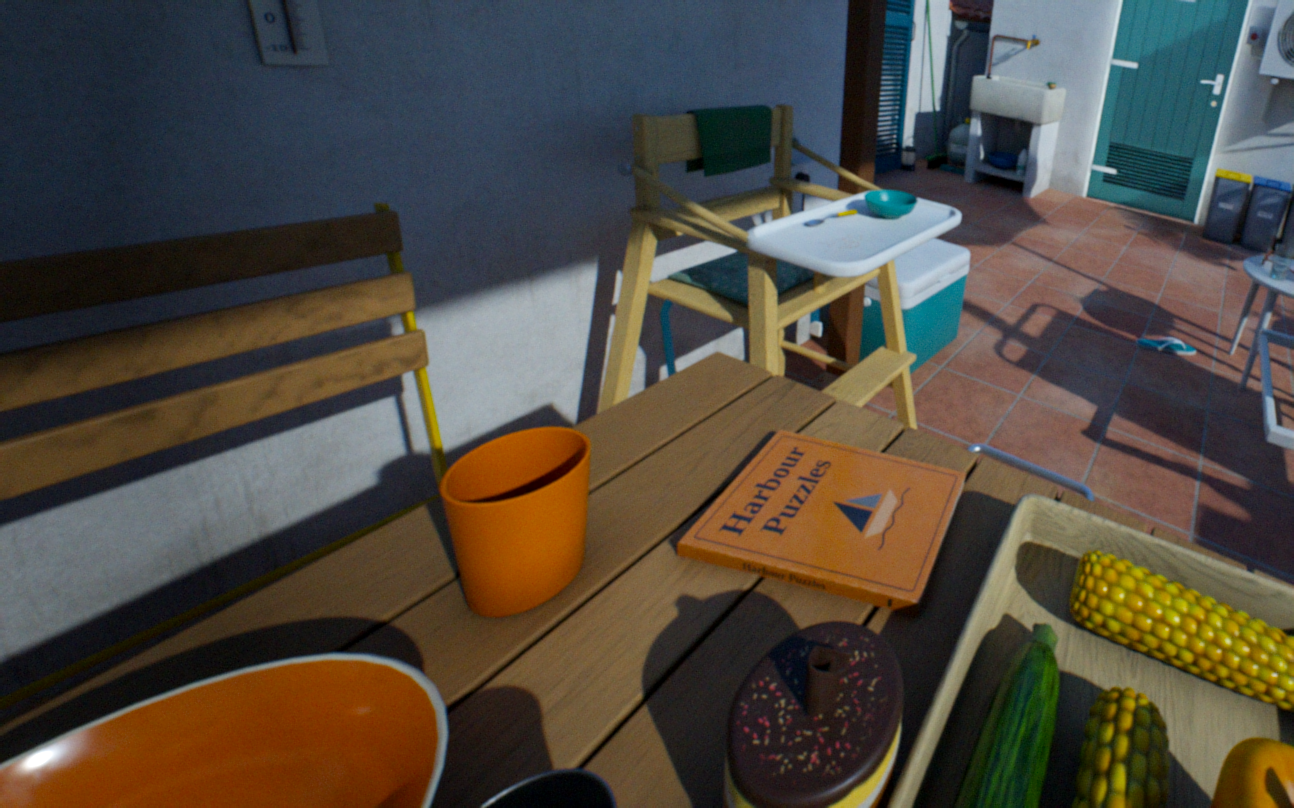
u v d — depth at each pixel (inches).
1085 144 178.45
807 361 77.95
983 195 166.27
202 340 24.62
